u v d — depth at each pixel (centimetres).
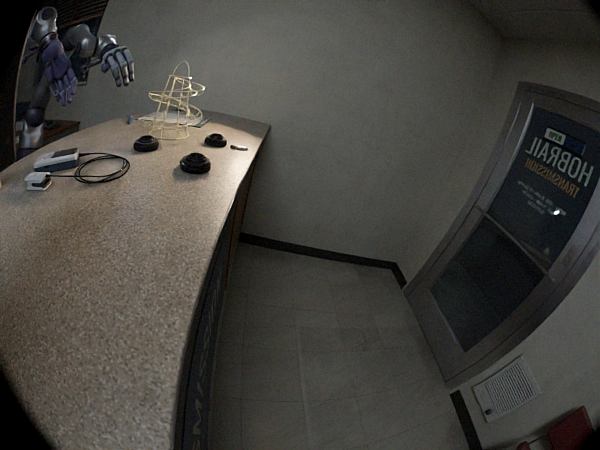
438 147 142.4
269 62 100.1
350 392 90.3
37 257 8.9
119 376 8.3
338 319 134.9
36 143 26.0
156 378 10.2
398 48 100.6
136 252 18.9
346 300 152.7
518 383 54.0
